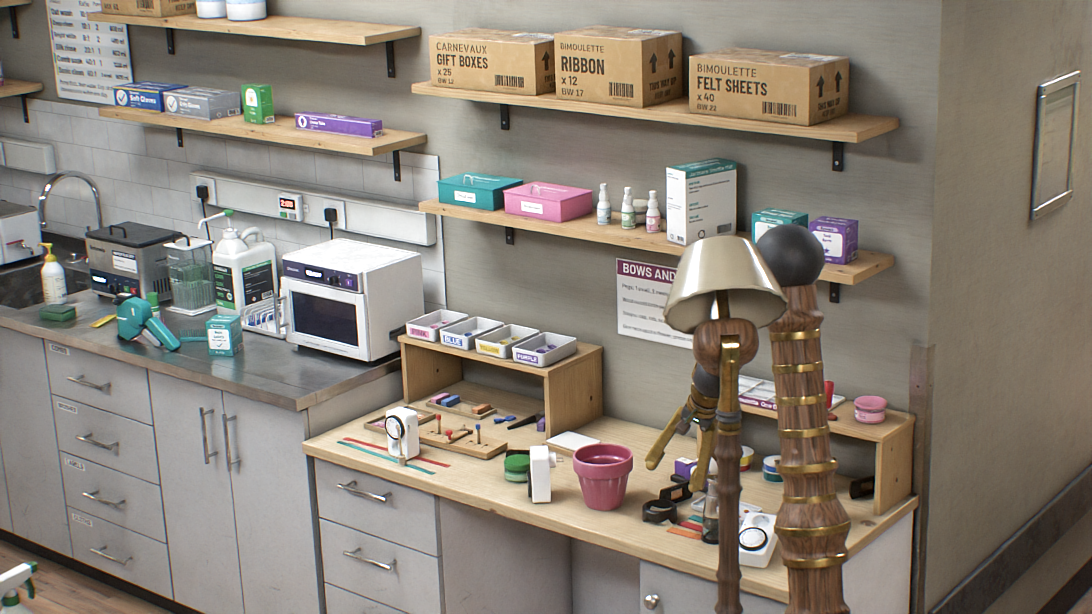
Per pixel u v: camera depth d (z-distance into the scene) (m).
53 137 5.546
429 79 4.392
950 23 3.468
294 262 4.447
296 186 4.825
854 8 3.548
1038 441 4.356
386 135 4.442
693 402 3.396
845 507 3.710
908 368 3.702
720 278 2.583
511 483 3.897
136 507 4.791
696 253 2.645
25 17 5.475
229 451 4.368
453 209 4.187
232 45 4.856
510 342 4.283
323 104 4.678
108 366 4.687
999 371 4.039
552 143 4.183
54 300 5.020
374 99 4.543
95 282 5.074
